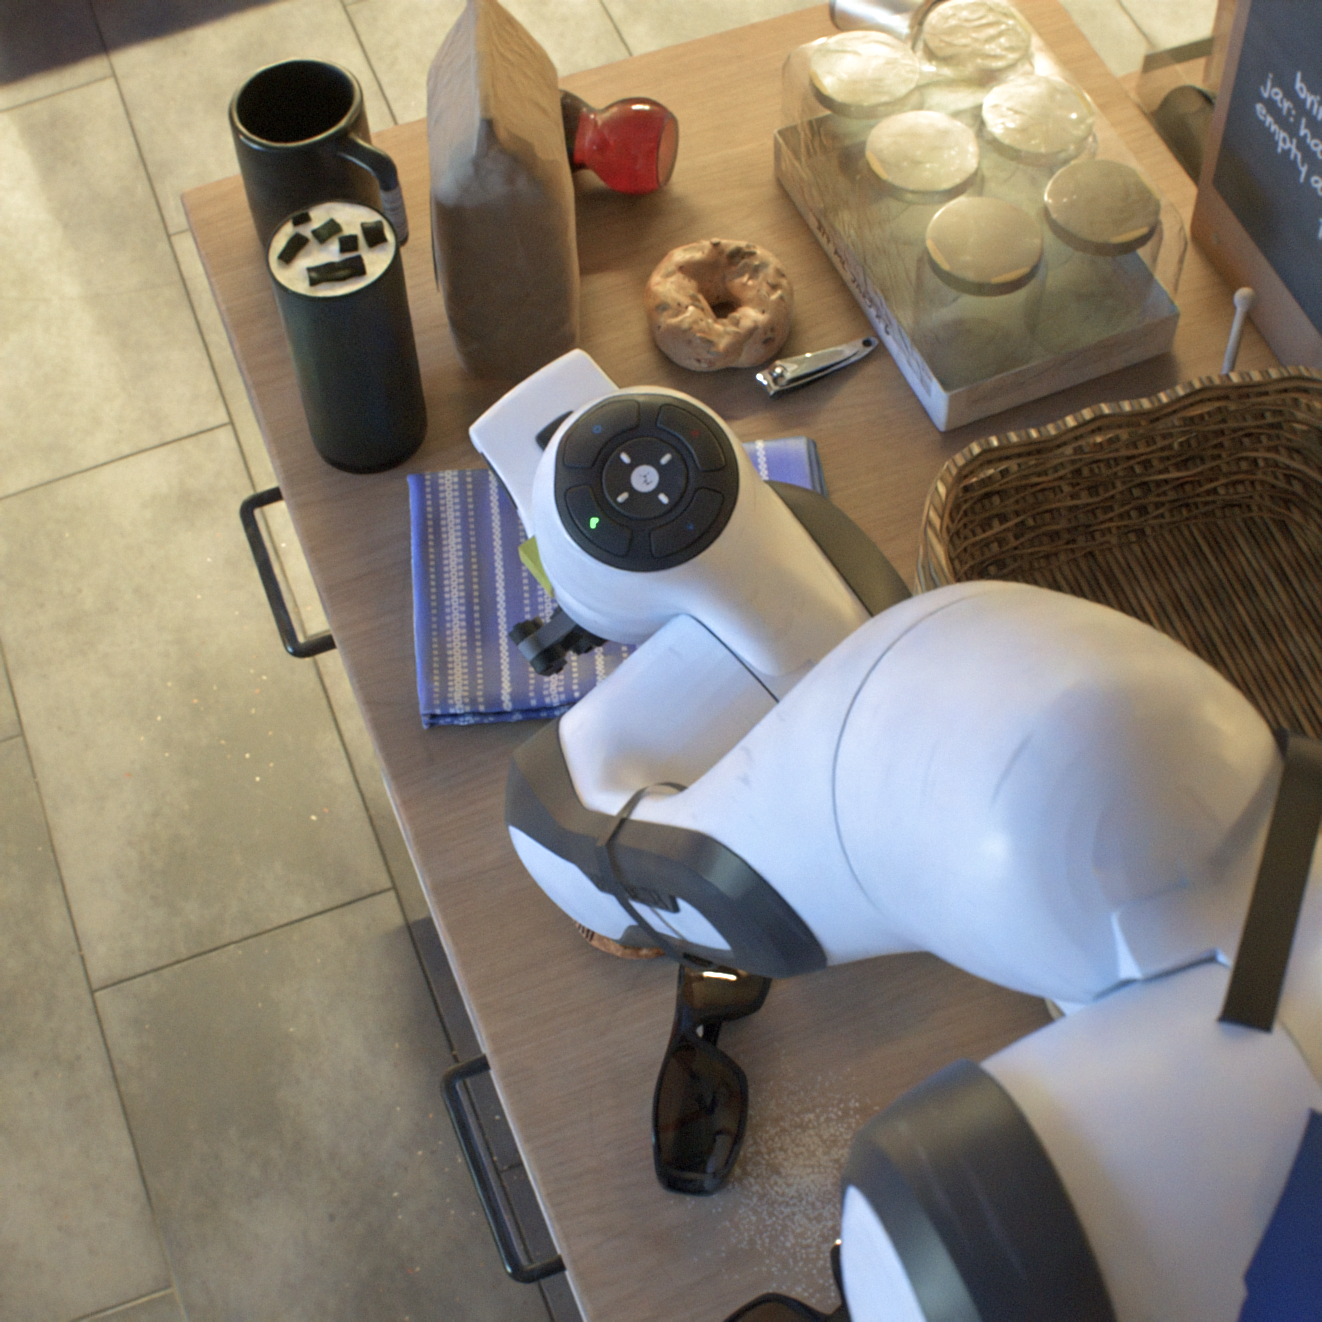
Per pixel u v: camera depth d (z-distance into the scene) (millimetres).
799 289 1357
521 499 973
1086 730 544
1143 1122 495
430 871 1156
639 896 773
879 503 1269
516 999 1116
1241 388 1090
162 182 2613
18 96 2707
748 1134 1074
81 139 2660
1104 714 545
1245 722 556
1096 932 546
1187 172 1465
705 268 1333
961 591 651
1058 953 551
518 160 1179
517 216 1212
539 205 1208
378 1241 1924
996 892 552
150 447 2399
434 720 1190
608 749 855
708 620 851
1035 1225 484
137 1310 1896
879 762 603
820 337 1336
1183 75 1659
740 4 2738
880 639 649
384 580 1254
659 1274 1039
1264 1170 486
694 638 870
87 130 2668
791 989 1114
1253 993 509
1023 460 1085
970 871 557
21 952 2084
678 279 1327
